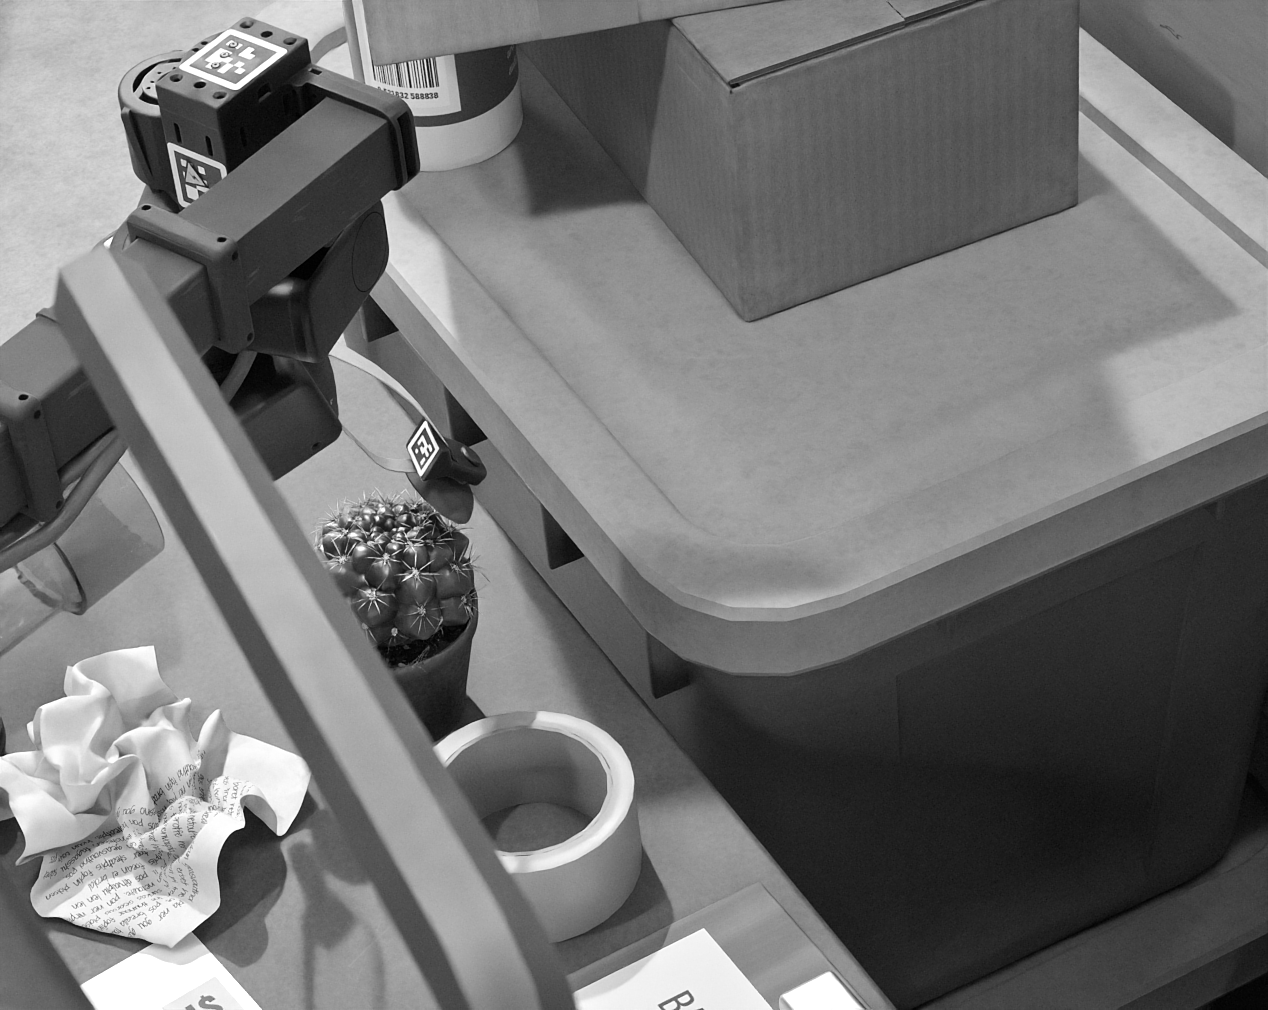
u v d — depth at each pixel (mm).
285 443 1446
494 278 1838
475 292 1812
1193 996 1927
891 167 1757
